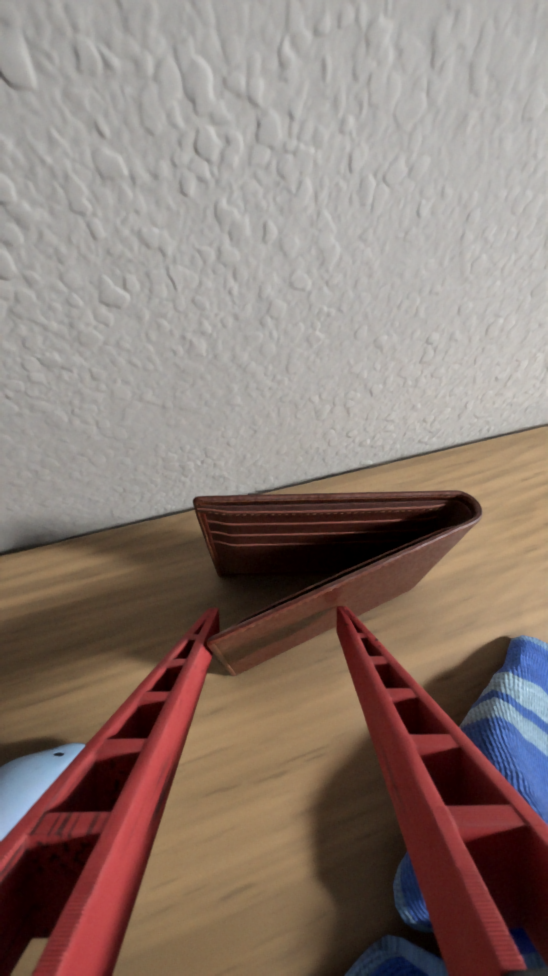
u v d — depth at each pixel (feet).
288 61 0.312
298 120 0.344
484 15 0.325
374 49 0.321
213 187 0.366
